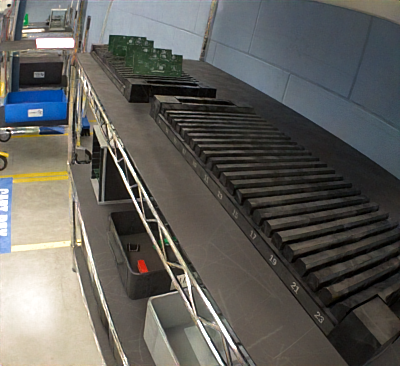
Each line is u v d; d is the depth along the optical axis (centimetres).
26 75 248.6
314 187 35.5
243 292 24.0
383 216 33.2
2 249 134.6
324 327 21.3
